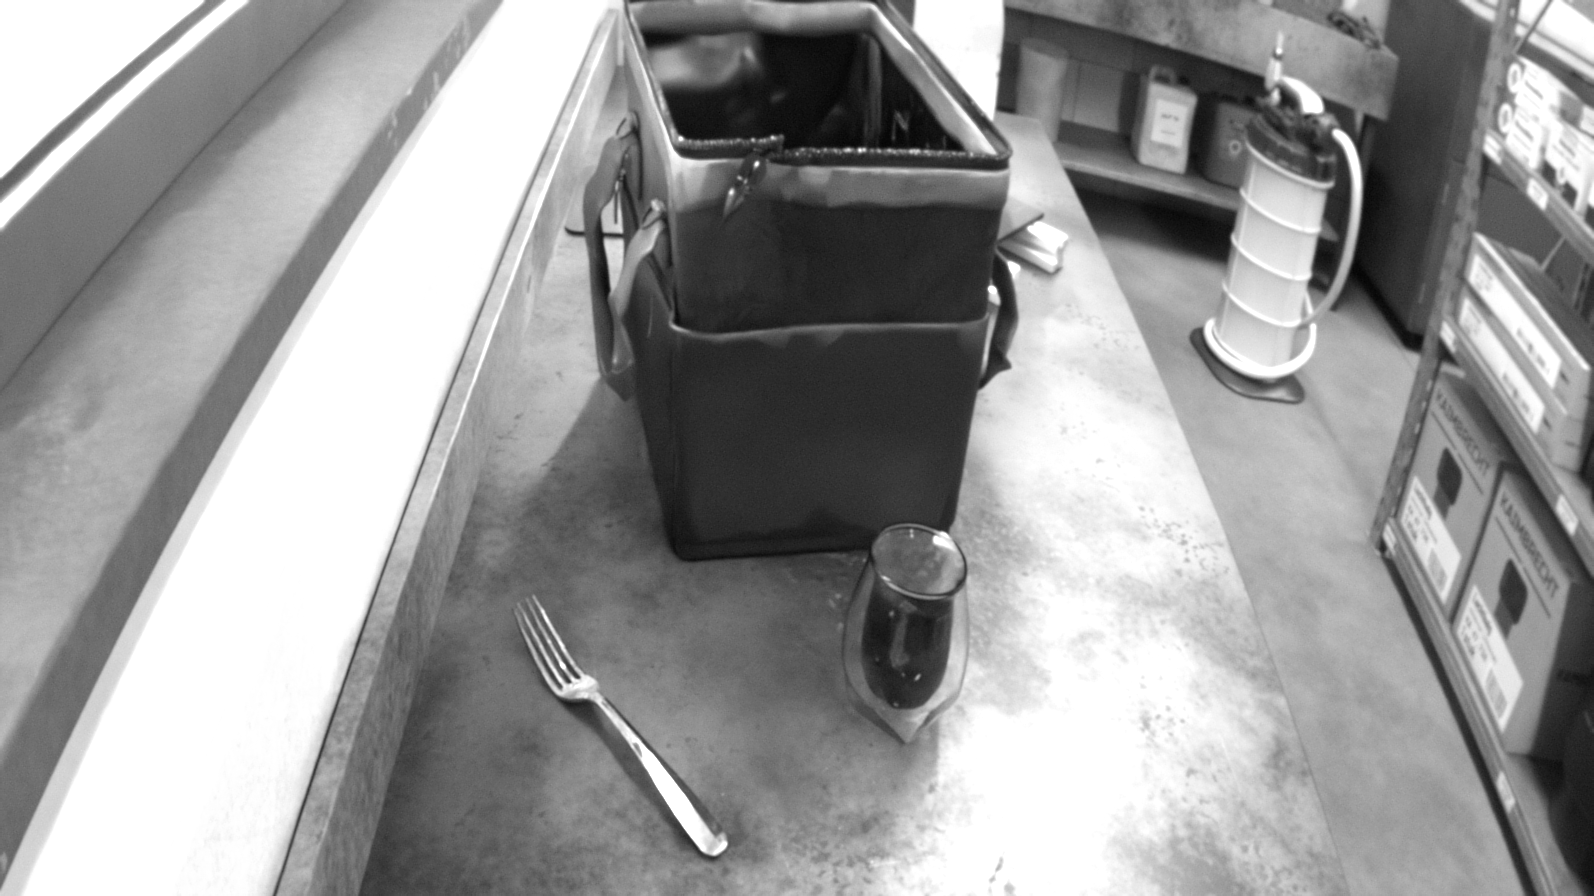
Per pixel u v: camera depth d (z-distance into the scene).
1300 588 2.489
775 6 0.917
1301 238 2.804
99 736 0.392
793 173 0.683
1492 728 2.083
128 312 0.423
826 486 0.832
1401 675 2.318
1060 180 1.407
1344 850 1.984
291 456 0.568
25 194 0.392
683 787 0.703
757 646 0.800
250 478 0.517
